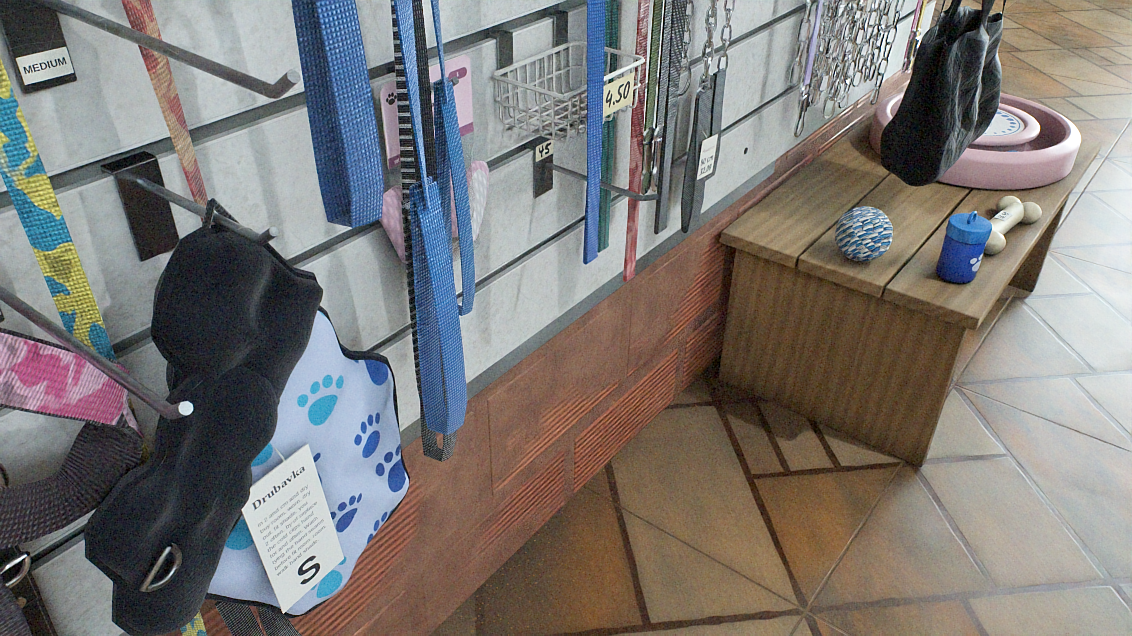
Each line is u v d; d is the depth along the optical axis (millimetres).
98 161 460
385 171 604
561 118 682
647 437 1229
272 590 551
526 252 800
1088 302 1522
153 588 443
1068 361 1385
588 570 1039
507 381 907
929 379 1119
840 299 1146
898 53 1417
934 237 1166
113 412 442
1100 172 1945
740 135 1048
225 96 489
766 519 1108
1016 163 1253
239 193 517
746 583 1027
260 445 474
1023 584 1033
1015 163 1253
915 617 993
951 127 1047
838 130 1453
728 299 1326
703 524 1099
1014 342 1424
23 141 382
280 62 509
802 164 1367
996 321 1472
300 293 475
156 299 424
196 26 462
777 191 1273
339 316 618
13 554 462
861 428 1216
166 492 439
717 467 1182
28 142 384
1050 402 1303
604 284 913
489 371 798
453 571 951
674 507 1122
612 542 1074
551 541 1074
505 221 734
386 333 664
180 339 427
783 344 1233
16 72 402
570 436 1066
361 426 554
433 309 523
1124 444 1231
